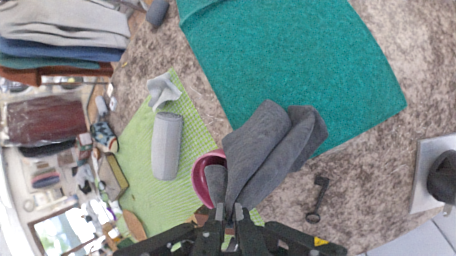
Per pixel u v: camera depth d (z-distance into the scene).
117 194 0.726
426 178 0.208
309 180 0.362
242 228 0.098
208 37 0.421
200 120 0.473
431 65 0.189
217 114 0.447
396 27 0.218
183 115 0.499
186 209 0.564
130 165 0.698
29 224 1.513
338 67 0.297
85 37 0.498
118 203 0.866
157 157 0.463
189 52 0.460
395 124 0.256
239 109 0.412
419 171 0.219
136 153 0.655
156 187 0.626
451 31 0.134
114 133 0.735
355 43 0.270
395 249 0.693
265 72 0.370
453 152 0.155
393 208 0.264
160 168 0.471
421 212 0.221
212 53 0.422
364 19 0.251
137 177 0.686
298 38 0.324
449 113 0.176
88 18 0.560
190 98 0.480
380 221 0.281
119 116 0.687
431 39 0.175
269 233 0.094
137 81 0.589
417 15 0.180
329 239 0.349
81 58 0.545
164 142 0.451
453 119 0.170
